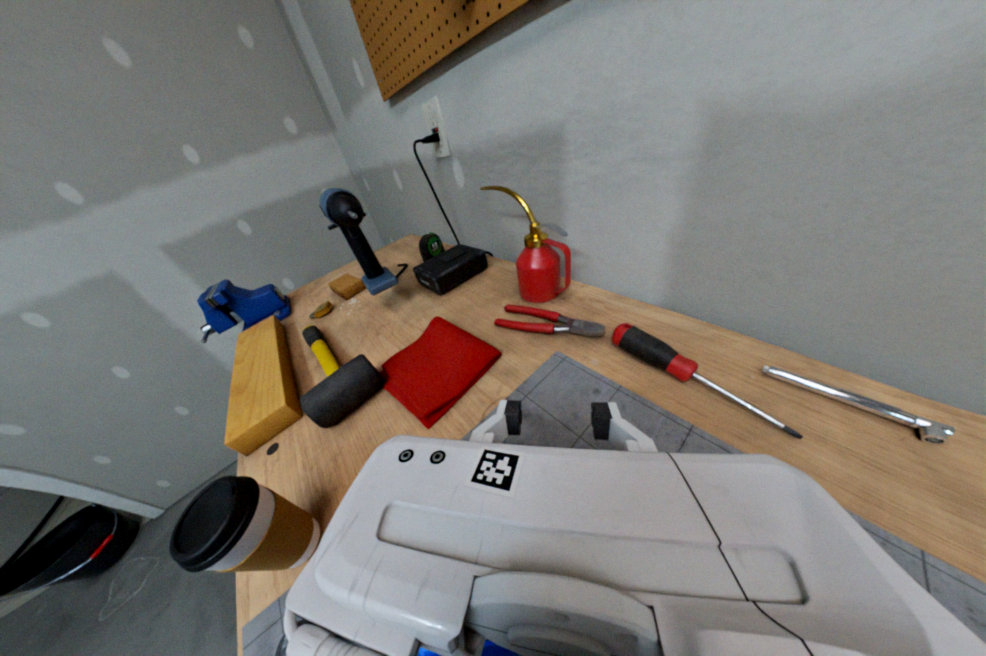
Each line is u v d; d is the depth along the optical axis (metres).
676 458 0.099
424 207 0.828
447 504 0.097
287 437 0.328
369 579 0.075
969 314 0.167
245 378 0.393
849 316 0.227
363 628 0.072
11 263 0.644
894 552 0.132
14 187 0.605
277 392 0.347
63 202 0.667
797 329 0.271
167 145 0.776
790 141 0.200
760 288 0.281
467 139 0.511
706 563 0.067
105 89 0.639
